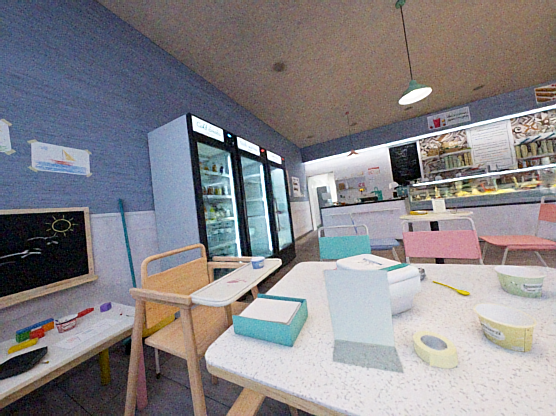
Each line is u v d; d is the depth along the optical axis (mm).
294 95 3611
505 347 296
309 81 3255
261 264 775
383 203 3979
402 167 5913
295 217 5623
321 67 2956
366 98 4041
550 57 3412
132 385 699
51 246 1294
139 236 1815
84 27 1639
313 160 6791
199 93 2763
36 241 1239
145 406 1026
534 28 2702
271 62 2732
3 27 1250
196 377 556
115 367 1348
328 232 4513
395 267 438
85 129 1560
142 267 743
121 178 1746
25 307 1187
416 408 229
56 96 1432
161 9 1881
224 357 350
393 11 2195
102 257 1550
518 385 241
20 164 1242
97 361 1433
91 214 1517
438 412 222
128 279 1692
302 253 3923
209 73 2796
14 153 1226
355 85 3532
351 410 236
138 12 1883
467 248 1021
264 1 1924
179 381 1164
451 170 5392
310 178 7730
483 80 3900
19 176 1233
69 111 1486
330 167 6758
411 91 1958
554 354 276
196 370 561
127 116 1858
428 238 1118
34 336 929
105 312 1150
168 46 2286
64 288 1282
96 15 1730
